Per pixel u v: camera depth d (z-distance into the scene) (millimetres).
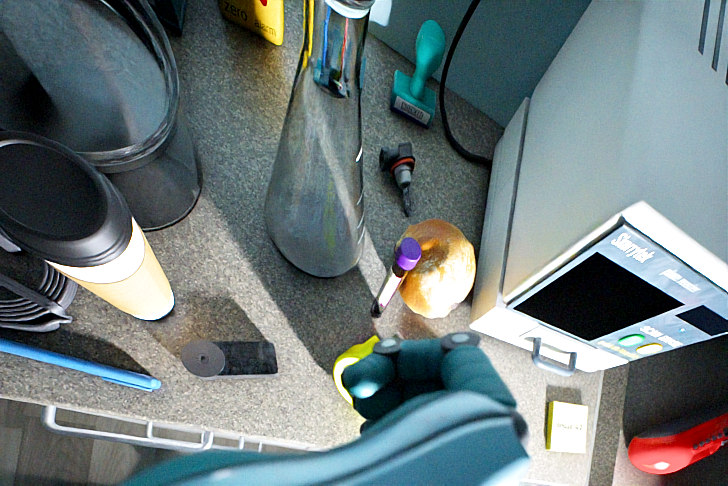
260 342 268
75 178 152
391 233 321
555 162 247
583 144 221
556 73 262
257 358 268
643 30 189
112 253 165
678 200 196
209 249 262
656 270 221
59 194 150
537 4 273
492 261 319
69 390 233
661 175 189
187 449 340
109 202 156
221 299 267
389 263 322
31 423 875
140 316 238
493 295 307
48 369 228
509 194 306
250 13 253
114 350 241
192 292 259
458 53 312
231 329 271
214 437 1046
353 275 309
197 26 252
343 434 312
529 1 272
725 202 217
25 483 876
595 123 213
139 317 241
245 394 277
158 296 221
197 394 263
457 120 344
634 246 203
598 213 200
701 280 224
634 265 220
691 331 290
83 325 234
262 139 273
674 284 232
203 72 255
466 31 295
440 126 337
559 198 237
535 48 300
